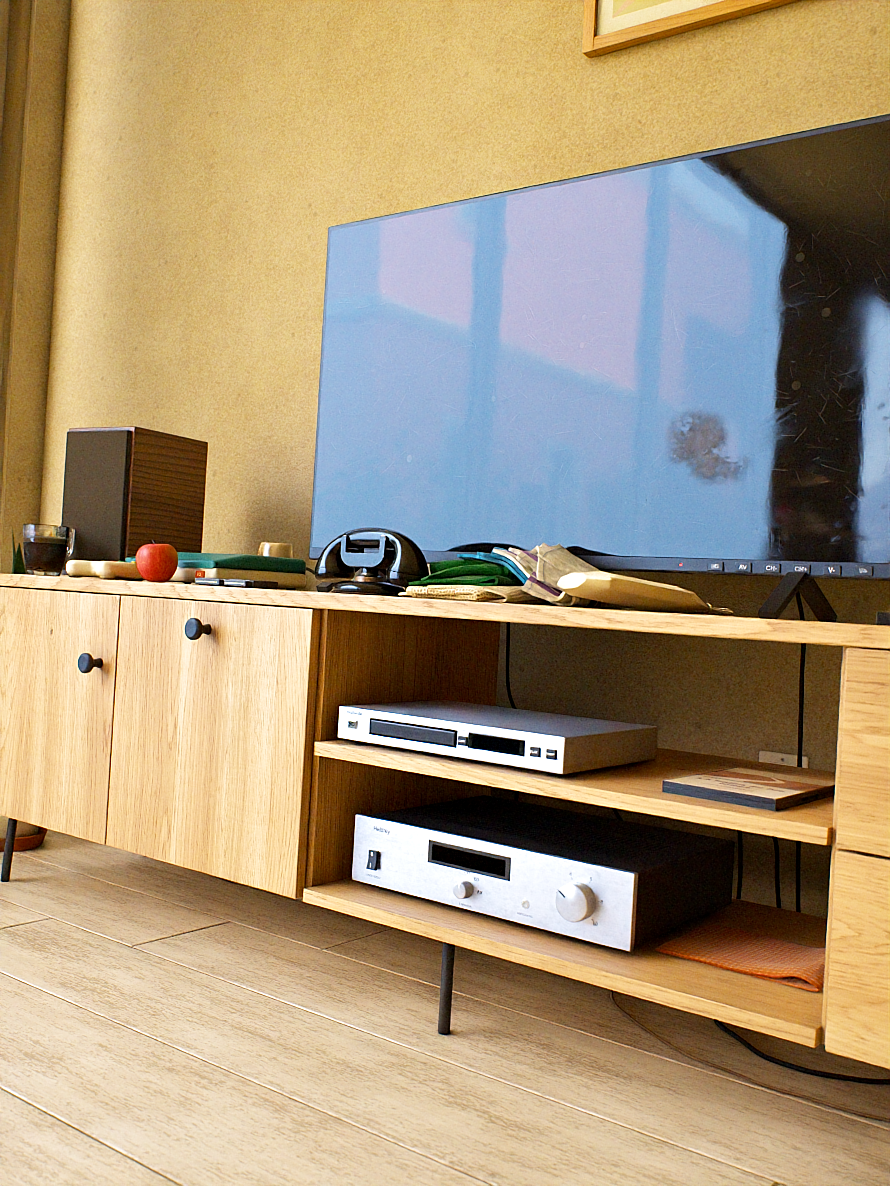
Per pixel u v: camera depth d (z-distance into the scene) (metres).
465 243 1.775
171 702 1.742
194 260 2.592
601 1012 1.607
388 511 1.848
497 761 1.415
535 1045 1.473
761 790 1.276
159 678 1.761
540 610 1.351
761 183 1.489
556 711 1.973
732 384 1.502
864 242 1.406
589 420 1.630
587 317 1.638
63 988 1.578
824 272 1.434
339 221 2.327
